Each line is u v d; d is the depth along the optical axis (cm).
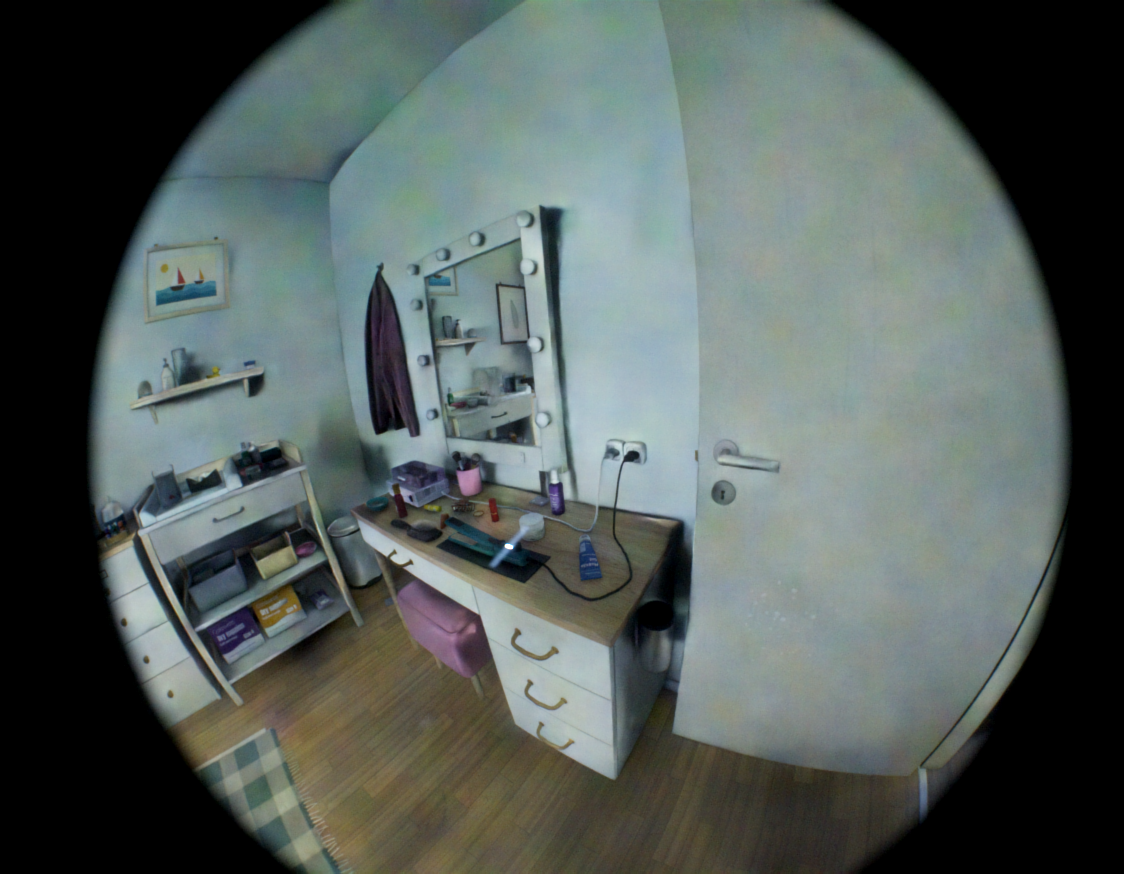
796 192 43.7
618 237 79.9
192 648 85.9
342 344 182.1
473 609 82.3
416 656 135.1
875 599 54.2
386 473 189.3
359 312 160.3
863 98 30.7
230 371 126.8
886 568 51.9
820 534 58.0
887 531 50.6
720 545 69.9
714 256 54.5
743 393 59.2
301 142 105.2
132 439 81.6
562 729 79.7
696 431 84.4
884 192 35.8
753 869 48.7
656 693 100.4
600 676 62.6
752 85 39.6
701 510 70.1
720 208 51.1
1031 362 27.6
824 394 51.7
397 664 129.7
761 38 34.3
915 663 50.6
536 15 65.2
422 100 98.2
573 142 76.8
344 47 62.0
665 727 99.5
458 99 90.0
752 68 38.1
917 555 47.8
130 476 80.9
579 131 74.9
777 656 69.4
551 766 89.2
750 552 66.8
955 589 43.7
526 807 75.7
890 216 36.7
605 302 87.4
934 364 39.7
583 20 60.4
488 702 114.0
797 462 57.3
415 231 119.5
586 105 71.1
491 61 78.6
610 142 72.1
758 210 48.0
